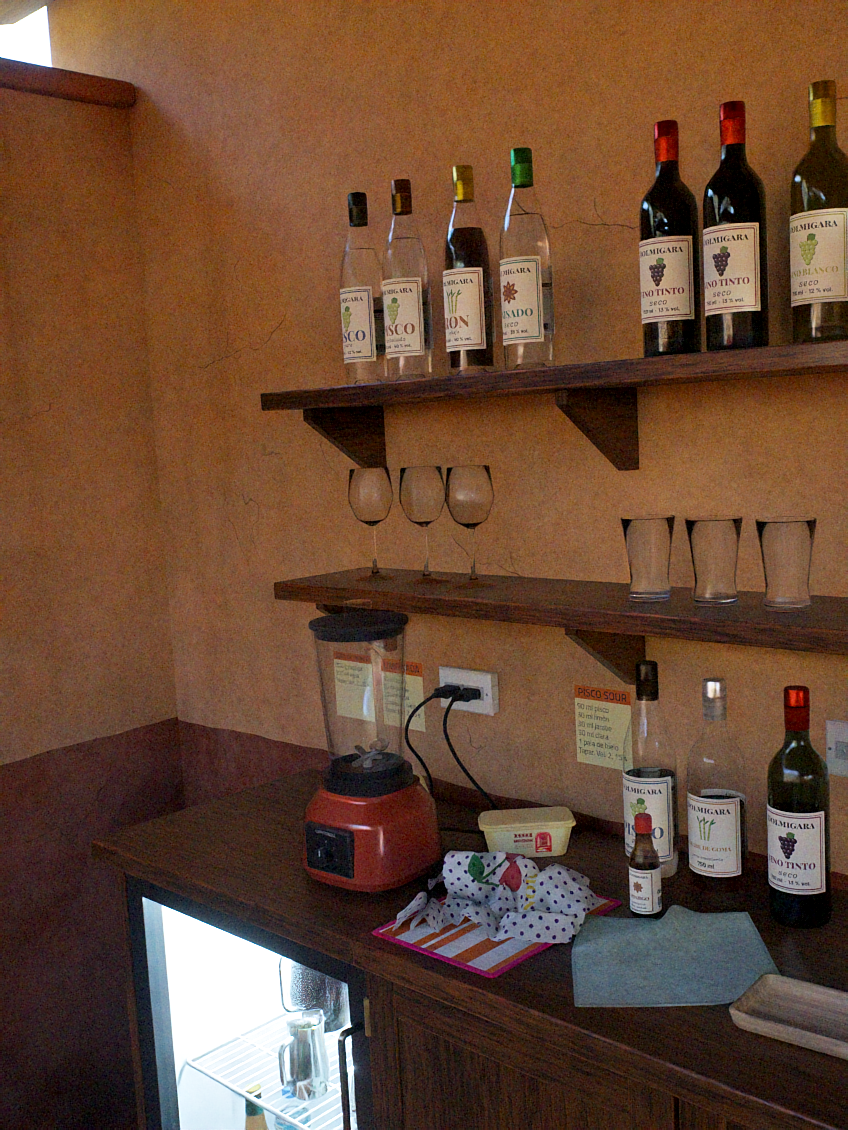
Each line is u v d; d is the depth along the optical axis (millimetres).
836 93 1463
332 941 1536
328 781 1692
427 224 1957
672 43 1609
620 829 1833
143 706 2587
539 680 1911
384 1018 1506
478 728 2017
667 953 1419
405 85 1953
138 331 2539
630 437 1707
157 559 2598
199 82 2325
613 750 1820
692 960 1397
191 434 2488
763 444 1589
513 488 1899
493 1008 1347
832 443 1522
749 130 1548
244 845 1881
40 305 2373
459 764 1924
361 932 1532
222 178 2312
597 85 1699
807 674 1585
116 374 2504
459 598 1710
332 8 2048
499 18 1804
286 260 2211
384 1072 1519
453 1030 1419
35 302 2365
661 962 1397
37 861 2418
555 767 1910
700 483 1662
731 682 1667
